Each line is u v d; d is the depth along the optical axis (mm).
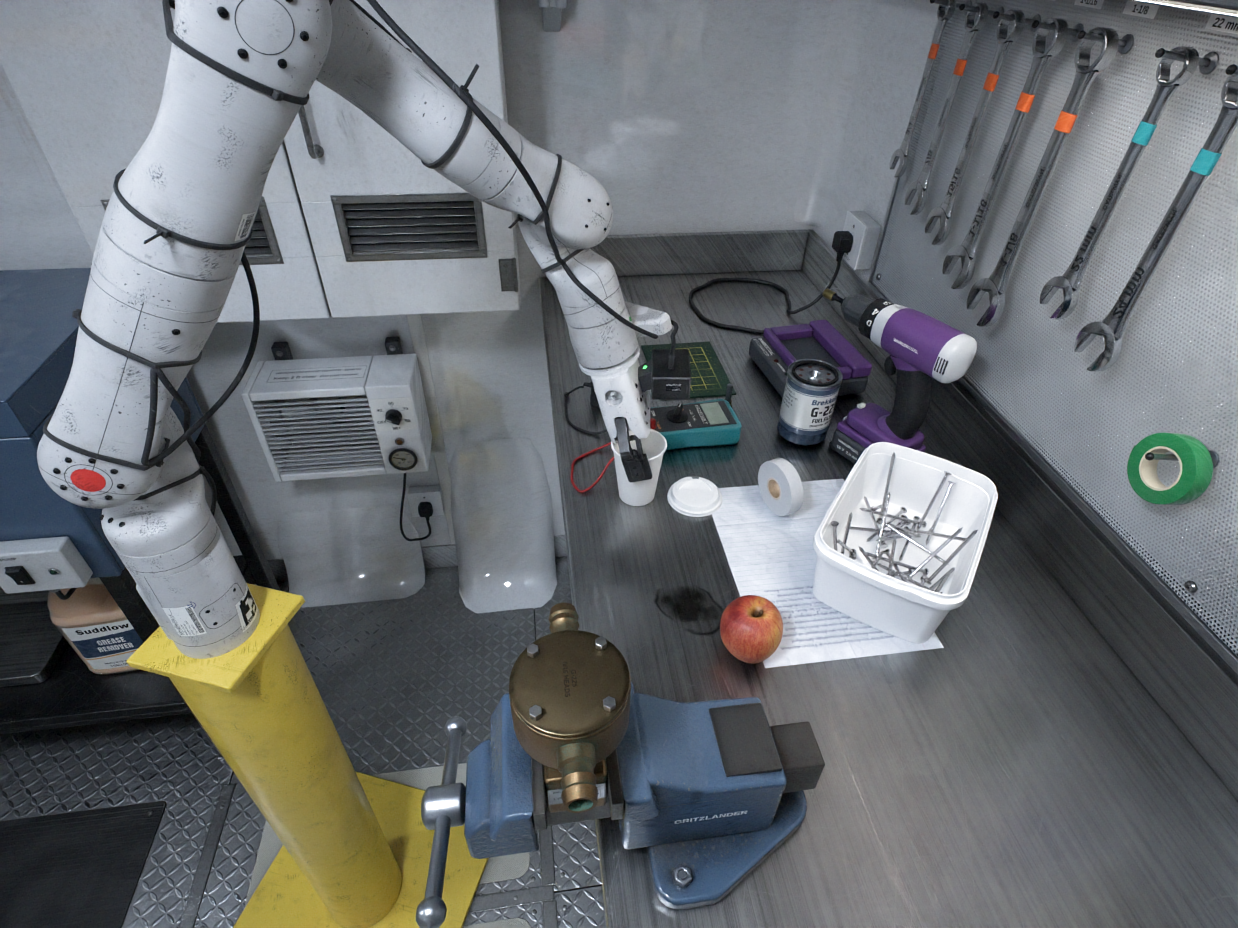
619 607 809
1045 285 781
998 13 811
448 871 1390
